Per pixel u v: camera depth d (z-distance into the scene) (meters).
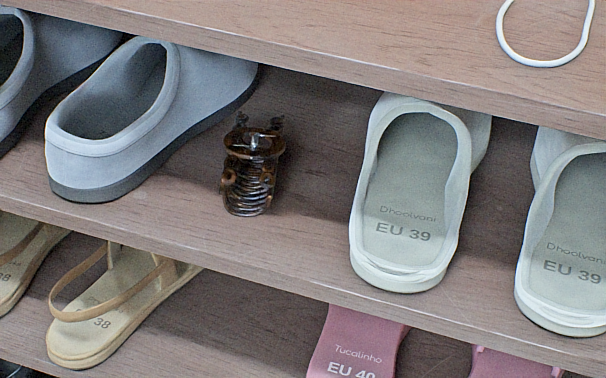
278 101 0.816
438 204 0.683
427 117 0.783
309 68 0.523
